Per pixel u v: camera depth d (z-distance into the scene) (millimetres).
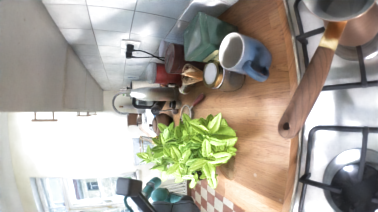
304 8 237
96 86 1365
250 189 327
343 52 183
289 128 167
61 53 453
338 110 200
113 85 1611
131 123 1829
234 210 1562
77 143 1762
